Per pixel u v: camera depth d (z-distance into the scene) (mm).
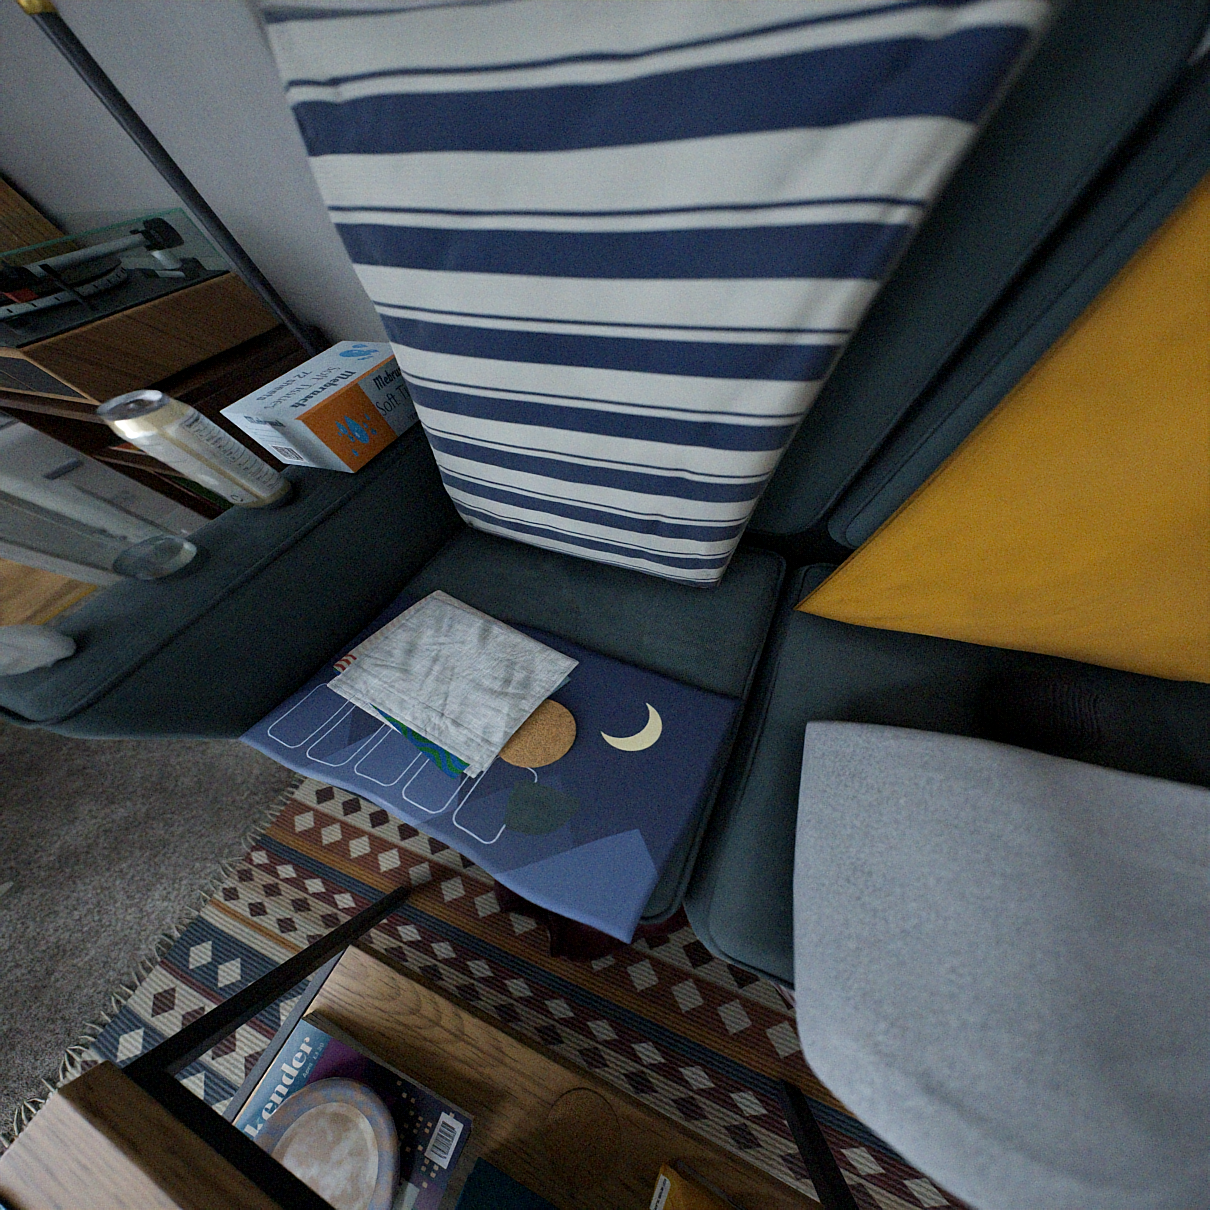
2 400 515
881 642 383
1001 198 184
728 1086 496
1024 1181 150
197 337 481
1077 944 184
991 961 186
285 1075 425
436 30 157
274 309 441
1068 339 184
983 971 185
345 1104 402
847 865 239
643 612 426
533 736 349
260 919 638
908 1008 190
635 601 438
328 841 696
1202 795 227
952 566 271
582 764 336
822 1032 206
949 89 131
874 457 358
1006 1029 173
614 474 292
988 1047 172
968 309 224
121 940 640
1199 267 144
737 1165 378
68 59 278
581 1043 528
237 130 389
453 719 361
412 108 171
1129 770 309
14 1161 243
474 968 581
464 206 189
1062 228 211
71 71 385
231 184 440
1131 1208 147
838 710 354
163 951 627
